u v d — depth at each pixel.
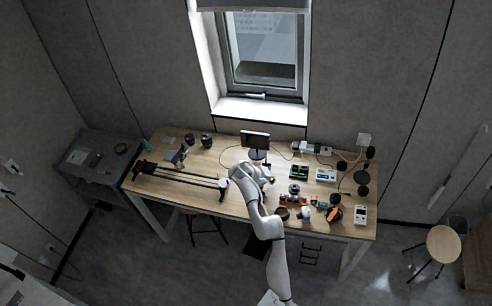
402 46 1.180
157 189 1.742
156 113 2.088
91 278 2.208
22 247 1.838
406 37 1.139
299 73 1.738
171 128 2.113
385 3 1.062
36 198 1.991
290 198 1.552
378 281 1.965
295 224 1.487
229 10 1.391
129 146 2.148
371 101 1.471
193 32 1.492
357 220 1.424
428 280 1.867
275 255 1.090
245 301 2.017
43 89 1.954
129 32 1.584
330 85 1.483
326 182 1.638
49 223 2.138
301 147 1.763
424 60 1.184
